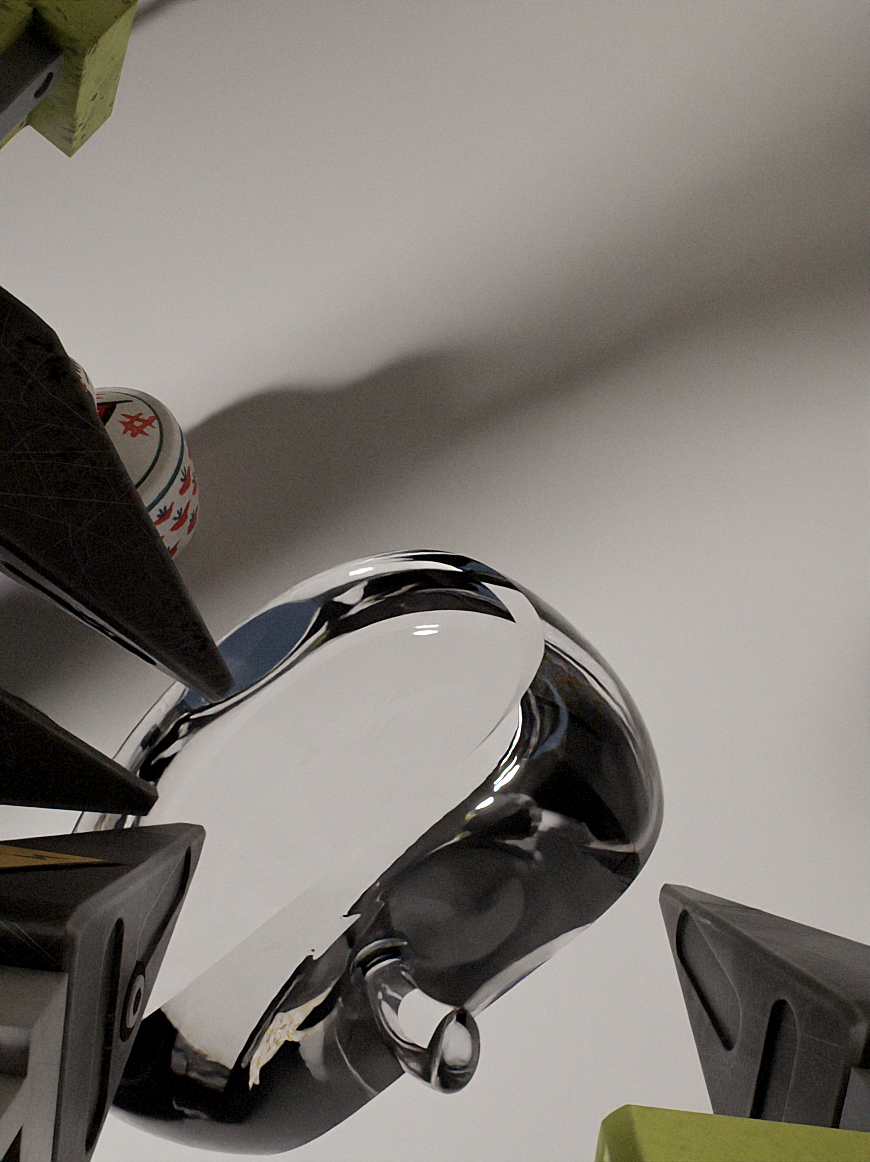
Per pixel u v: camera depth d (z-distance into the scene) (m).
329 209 0.461
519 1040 0.256
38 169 0.519
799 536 0.325
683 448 0.352
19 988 0.079
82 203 0.496
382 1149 0.247
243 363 0.413
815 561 0.319
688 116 0.456
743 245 0.404
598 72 0.486
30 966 0.082
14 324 0.122
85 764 0.131
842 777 0.279
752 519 0.331
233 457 0.384
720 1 0.504
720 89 0.463
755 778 0.283
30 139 0.537
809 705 0.292
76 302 0.453
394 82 0.511
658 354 0.378
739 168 0.430
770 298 0.385
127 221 0.481
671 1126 0.065
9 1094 0.073
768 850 0.272
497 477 0.358
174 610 0.138
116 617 0.133
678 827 0.279
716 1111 0.112
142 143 0.517
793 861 0.269
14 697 0.126
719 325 0.381
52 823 0.311
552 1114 0.245
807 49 0.470
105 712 0.330
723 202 0.420
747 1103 0.104
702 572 0.323
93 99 0.148
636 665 0.309
